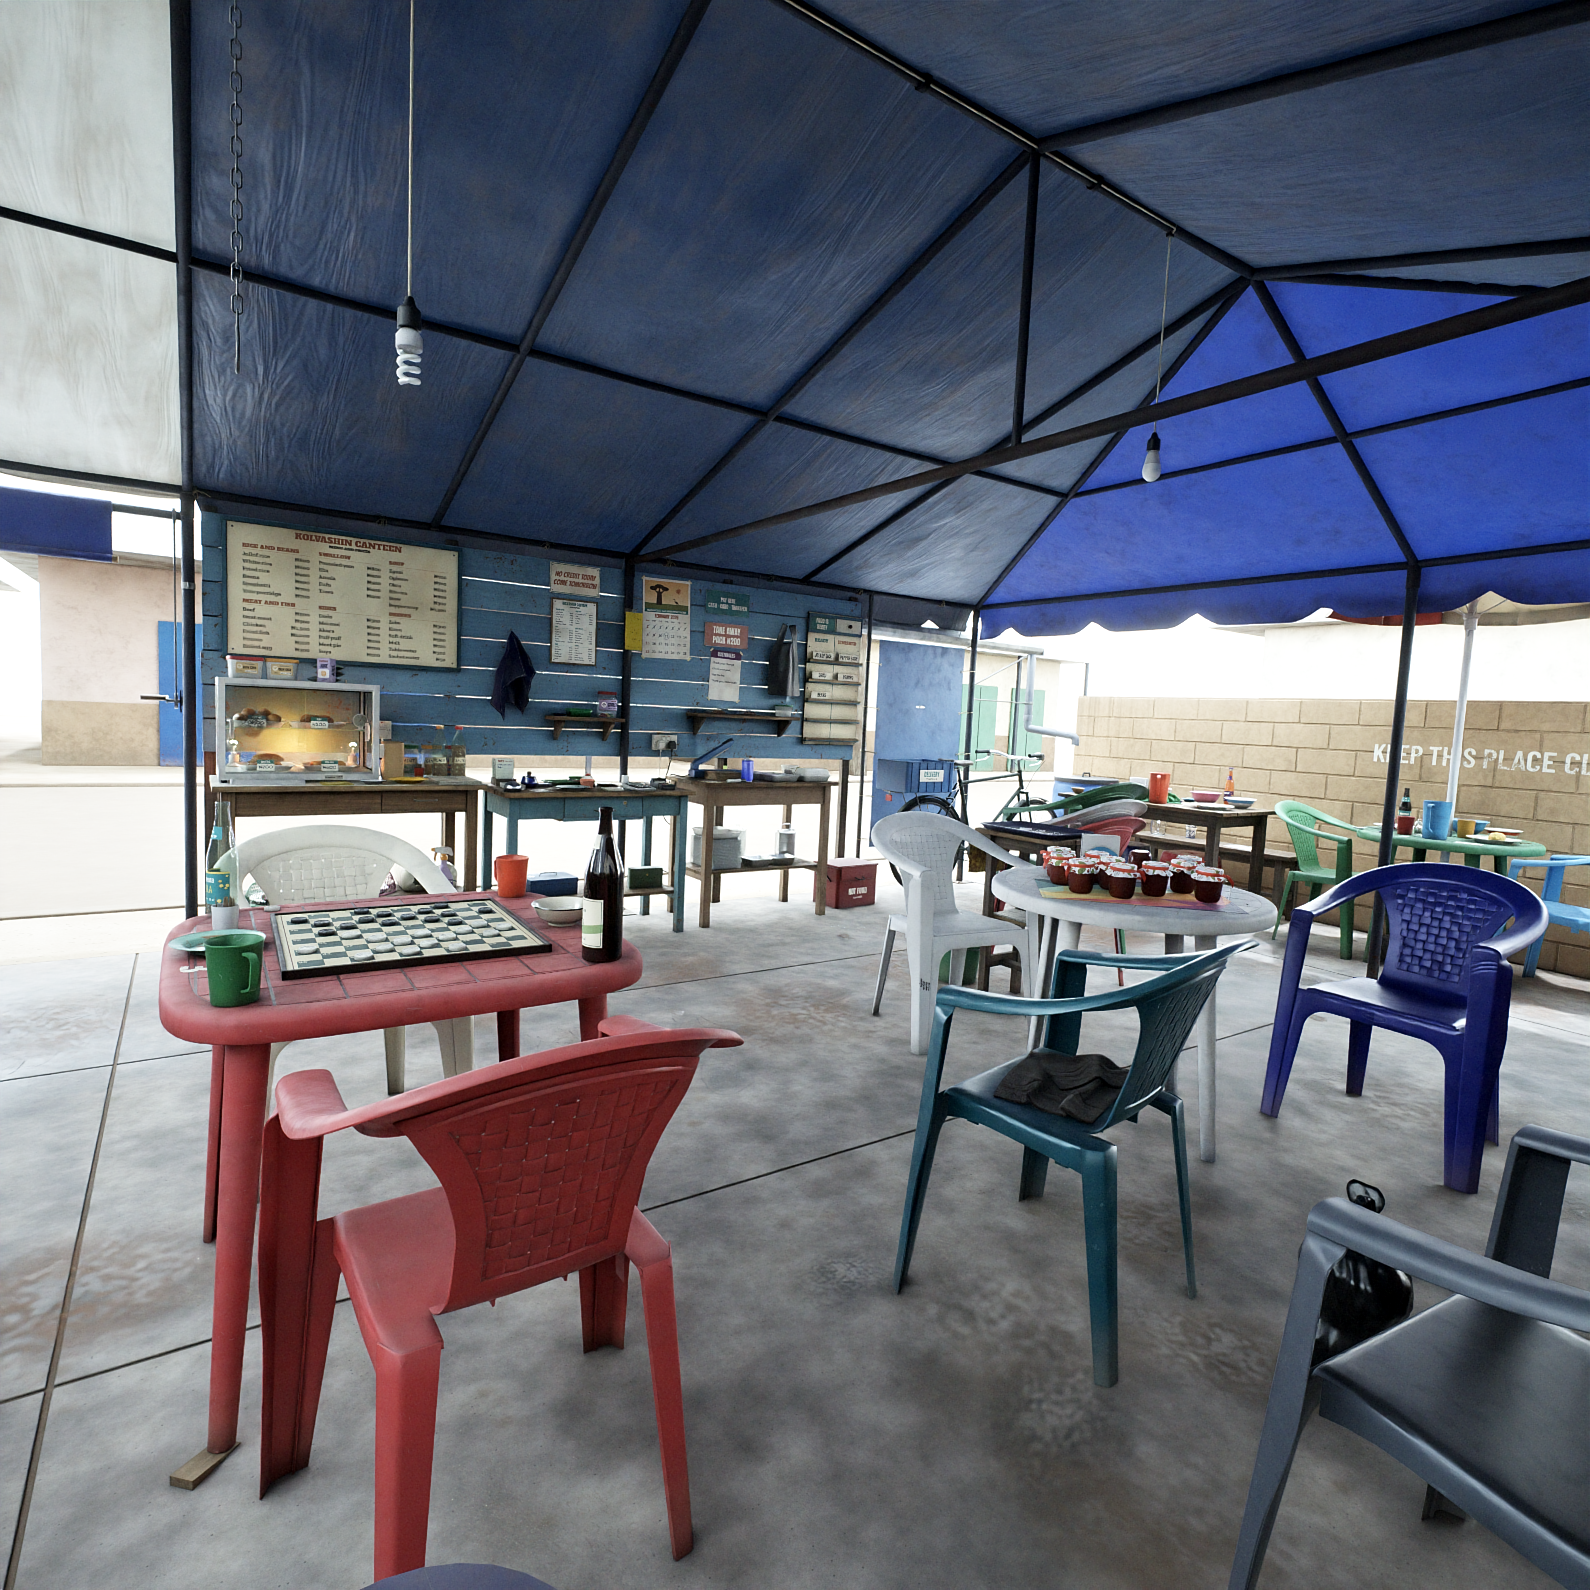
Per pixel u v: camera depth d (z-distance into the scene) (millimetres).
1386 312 3121
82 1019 3129
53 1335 1615
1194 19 1774
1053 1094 1855
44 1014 3159
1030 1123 1726
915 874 3186
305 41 2034
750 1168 2322
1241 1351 1719
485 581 4537
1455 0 1607
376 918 1858
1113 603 5548
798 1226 2069
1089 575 5411
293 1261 1295
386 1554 1037
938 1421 1512
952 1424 1507
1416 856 4968
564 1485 1355
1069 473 4598
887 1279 1889
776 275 2890
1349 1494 1405
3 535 3491
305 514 4090
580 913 1902
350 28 2015
